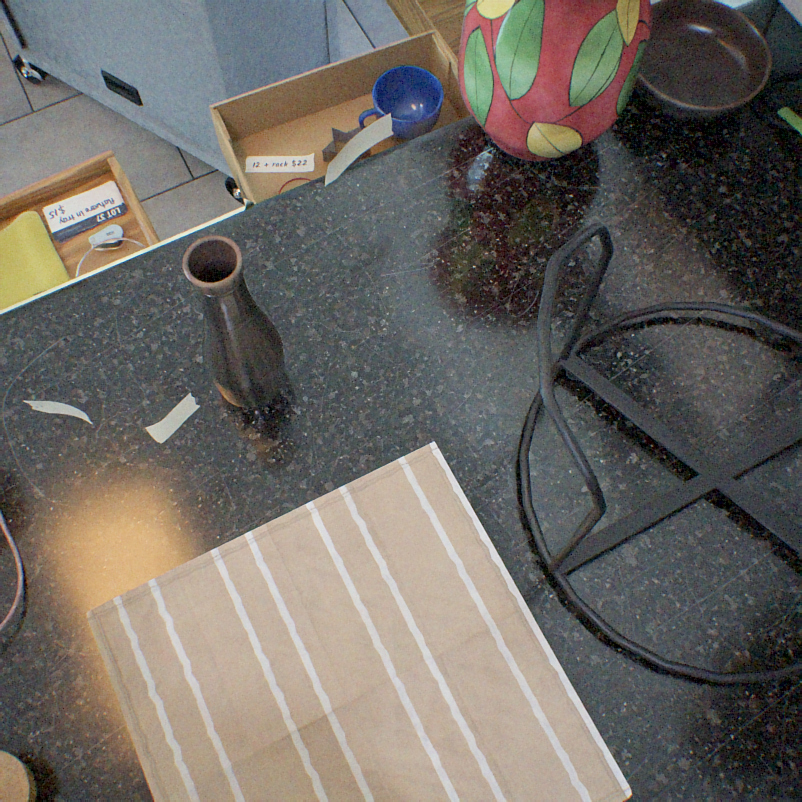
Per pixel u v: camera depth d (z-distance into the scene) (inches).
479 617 24.55
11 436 26.61
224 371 24.64
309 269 28.86
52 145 75.20
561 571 24.45
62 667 24.02
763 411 26.98
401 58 43.99
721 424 26.81
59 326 28.05
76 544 25.34
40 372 27.43
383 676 23.93
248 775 22.94
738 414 26.94
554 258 19.24
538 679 23.91
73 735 23.35
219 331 23.15
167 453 26.41
